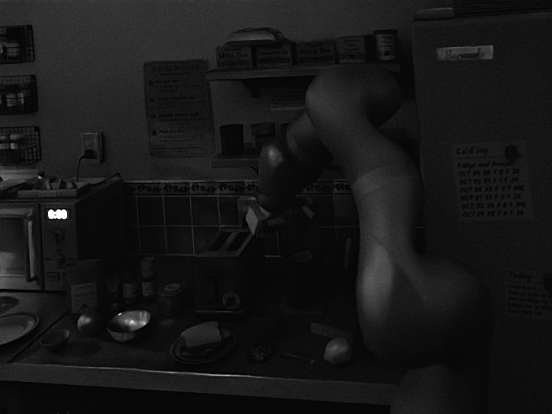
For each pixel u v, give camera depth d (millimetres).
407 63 2119
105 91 2355
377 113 1259
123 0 2334
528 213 1310
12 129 2440
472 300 1020
